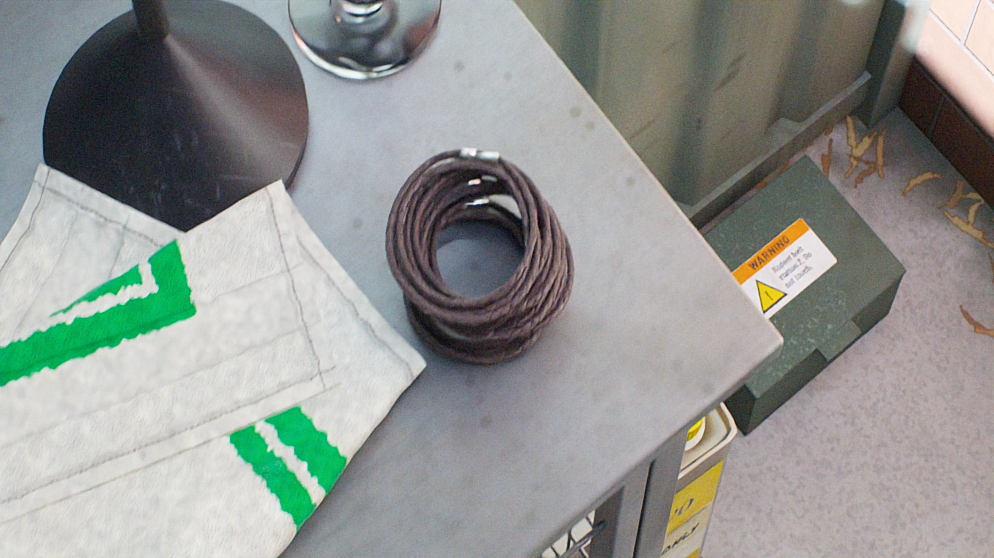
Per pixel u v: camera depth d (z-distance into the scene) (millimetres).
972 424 1844
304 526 656
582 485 666
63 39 784
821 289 1826
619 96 1580
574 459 672
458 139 755
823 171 2022
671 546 1558
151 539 637
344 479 667
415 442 676
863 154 2036
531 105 765
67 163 724
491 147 753
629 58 1543
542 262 676
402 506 661
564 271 696
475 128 758
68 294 708
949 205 1997
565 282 716
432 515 659
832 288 1826
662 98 1649
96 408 675
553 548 1066
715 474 1492
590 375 692
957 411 1853
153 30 690
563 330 703
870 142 2045
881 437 1835
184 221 711
